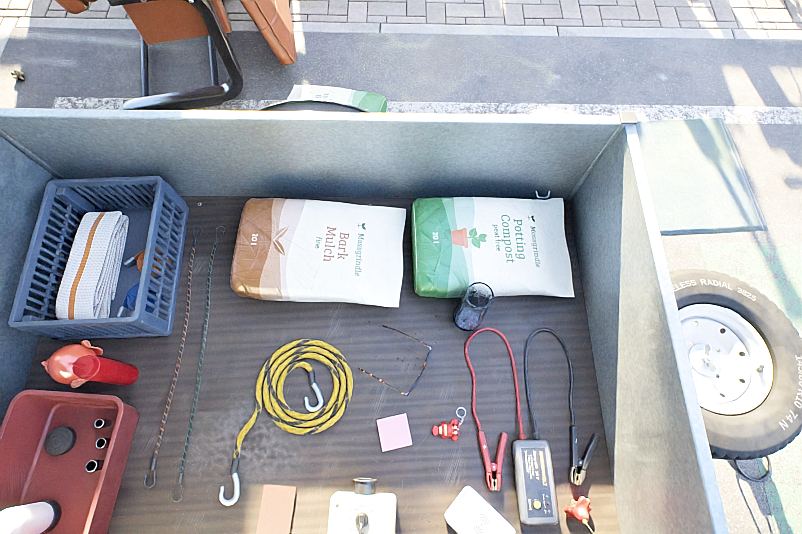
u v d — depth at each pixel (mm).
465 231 1166
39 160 1151
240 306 1207
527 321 1207
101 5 2181
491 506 1043
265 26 1755
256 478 1055
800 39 2187
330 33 2141
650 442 909
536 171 1205
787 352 1087
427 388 1138
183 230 1262
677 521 820
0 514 908
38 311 1085
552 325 1205
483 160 1156
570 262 1273
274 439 1087
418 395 1131
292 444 1084
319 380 1140
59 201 1235
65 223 1190
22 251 1114
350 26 2161
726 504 1431
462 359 1167
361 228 1186
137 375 1130
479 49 2122
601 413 1124
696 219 1803
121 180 1150
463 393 1135
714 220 1803
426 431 1100
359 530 952
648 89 2052
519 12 2217
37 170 1159
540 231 1216
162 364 1147
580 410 1125
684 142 1943
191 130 1042
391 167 1187
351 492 1025
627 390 1001
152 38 1673
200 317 1194
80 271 1142
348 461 1072
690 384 809
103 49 2078
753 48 2158
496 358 1169
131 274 1227
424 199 1208
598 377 1146
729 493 1442
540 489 1021
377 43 2124
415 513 1035
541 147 1104
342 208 1201
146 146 1100
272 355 1147
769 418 1030
